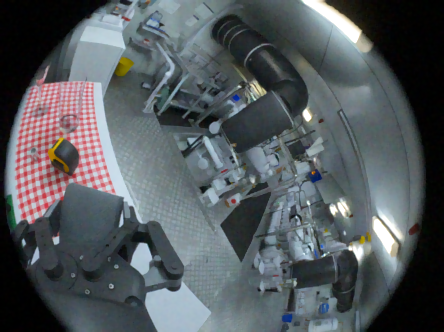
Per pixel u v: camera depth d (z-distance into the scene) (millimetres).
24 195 76
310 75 1227
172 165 1662
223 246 1783
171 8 710
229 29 1216
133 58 1339
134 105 1465
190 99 2326
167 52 1502
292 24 586
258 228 2830
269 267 2156
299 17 411
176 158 1762
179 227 1392
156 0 458
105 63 356
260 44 1163
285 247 2569
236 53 1469
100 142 267
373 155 738
